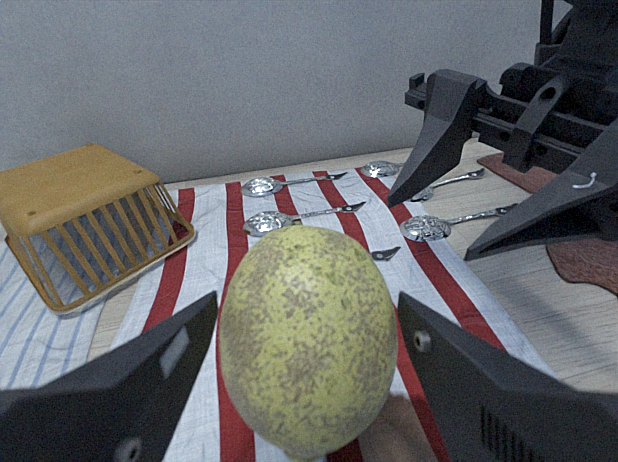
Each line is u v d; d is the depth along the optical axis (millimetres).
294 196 387
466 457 80
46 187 261
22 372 222
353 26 366
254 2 330
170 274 291
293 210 363
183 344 94
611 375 203
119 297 273
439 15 380
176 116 383
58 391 56
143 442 78
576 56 156
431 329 94
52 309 245
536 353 215
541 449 57
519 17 404
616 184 124
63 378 70
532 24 414
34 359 229
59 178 274
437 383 92
